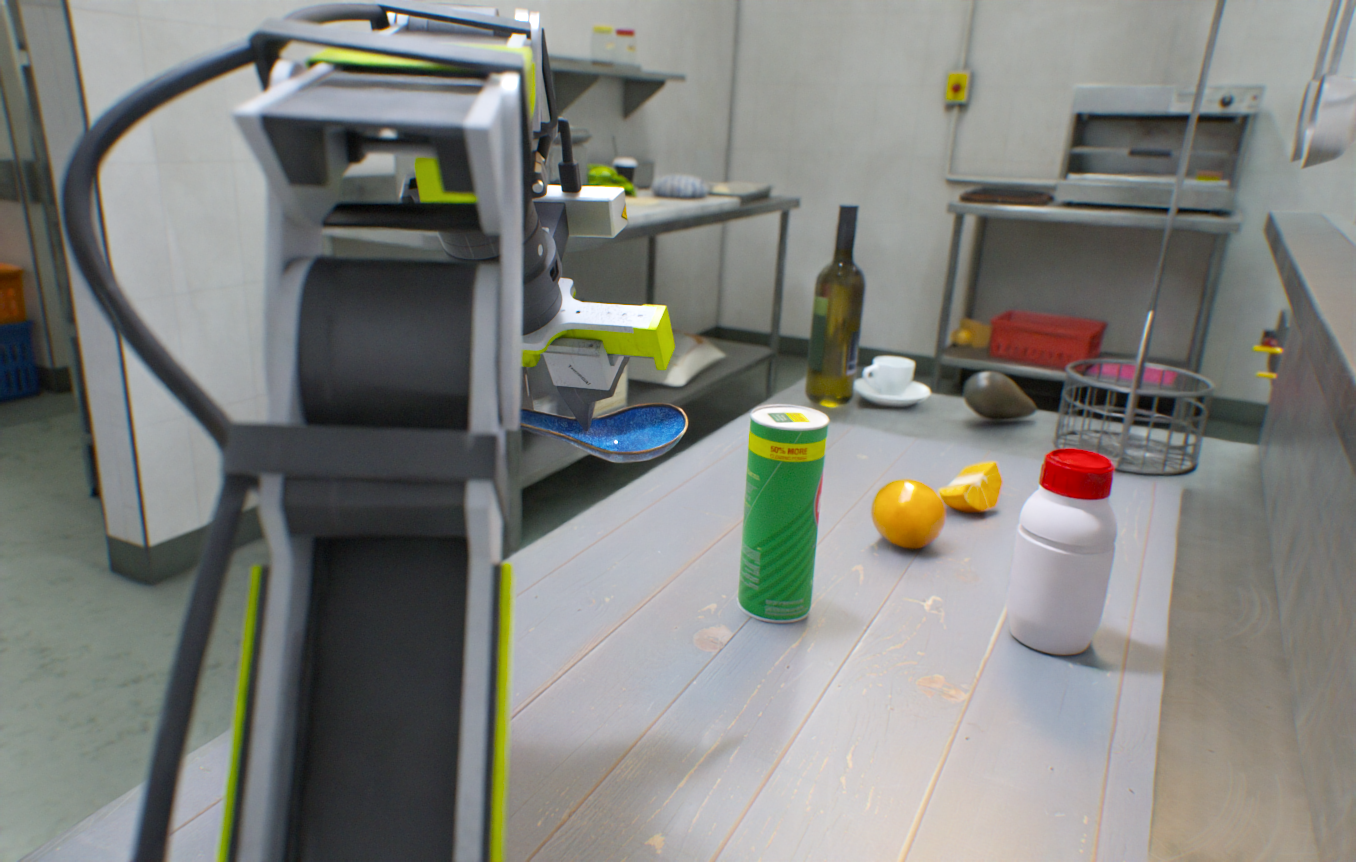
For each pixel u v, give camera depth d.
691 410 4.090
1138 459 1.332
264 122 0.241
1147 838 0.627
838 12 4.565
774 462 0.813
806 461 0.812
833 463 1.255
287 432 0.252
